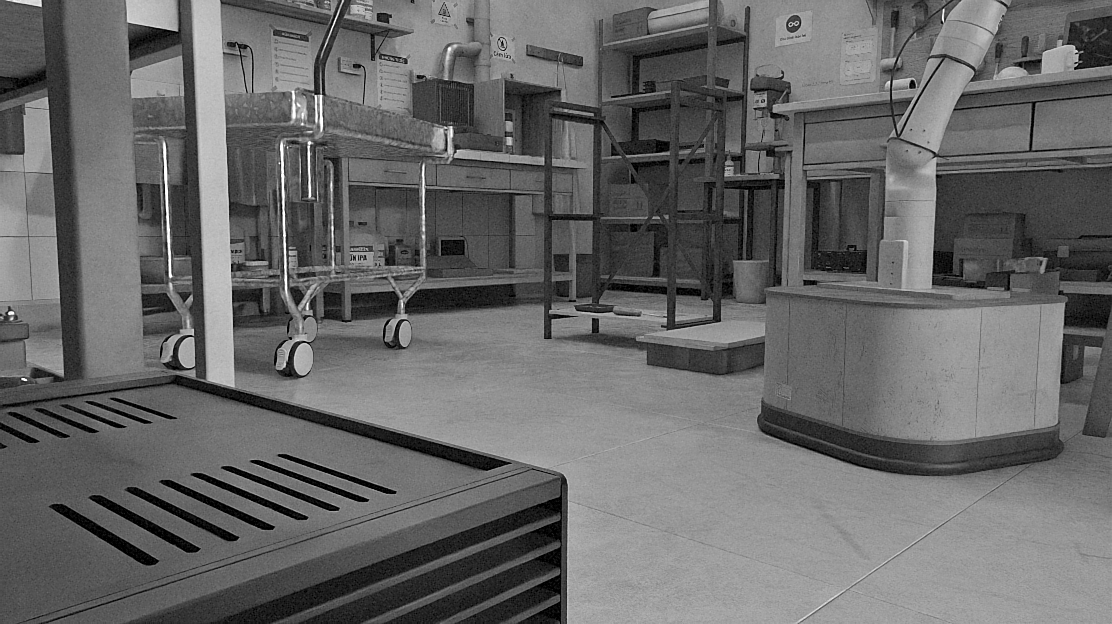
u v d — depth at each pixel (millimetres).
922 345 1444
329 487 235
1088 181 4079
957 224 4494
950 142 1952
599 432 1749
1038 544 1151
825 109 2155
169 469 250
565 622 236
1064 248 3926
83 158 412
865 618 927
